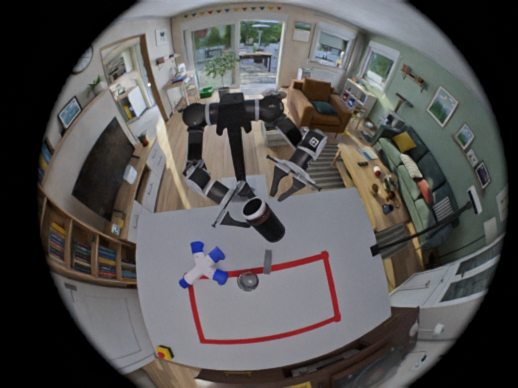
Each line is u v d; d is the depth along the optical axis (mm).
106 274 537
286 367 425
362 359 311
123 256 970
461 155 807
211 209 692
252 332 430
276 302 511
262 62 5065
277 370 385
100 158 649
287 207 734
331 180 1863
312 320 471
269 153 2000
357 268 598
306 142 379
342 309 494
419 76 1010
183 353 298
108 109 691
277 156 1985
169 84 1831
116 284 697
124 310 559
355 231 695
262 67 4565
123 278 732
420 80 1037
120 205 940
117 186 929
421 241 1291
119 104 1735
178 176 1702
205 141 2045
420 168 1595
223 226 657
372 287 544
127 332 393
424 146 1455
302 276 575
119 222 860
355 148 1614
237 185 411
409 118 1780
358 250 644
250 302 503
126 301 659
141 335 544
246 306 492
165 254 550
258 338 416
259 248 624
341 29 1642
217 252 549
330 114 1962
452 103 632
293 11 1316
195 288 500
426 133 1488
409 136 1683
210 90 2945
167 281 488
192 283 486
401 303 725
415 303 560
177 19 885
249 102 483
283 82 3180
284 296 527
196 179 356
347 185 1663
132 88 1813
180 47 1642
